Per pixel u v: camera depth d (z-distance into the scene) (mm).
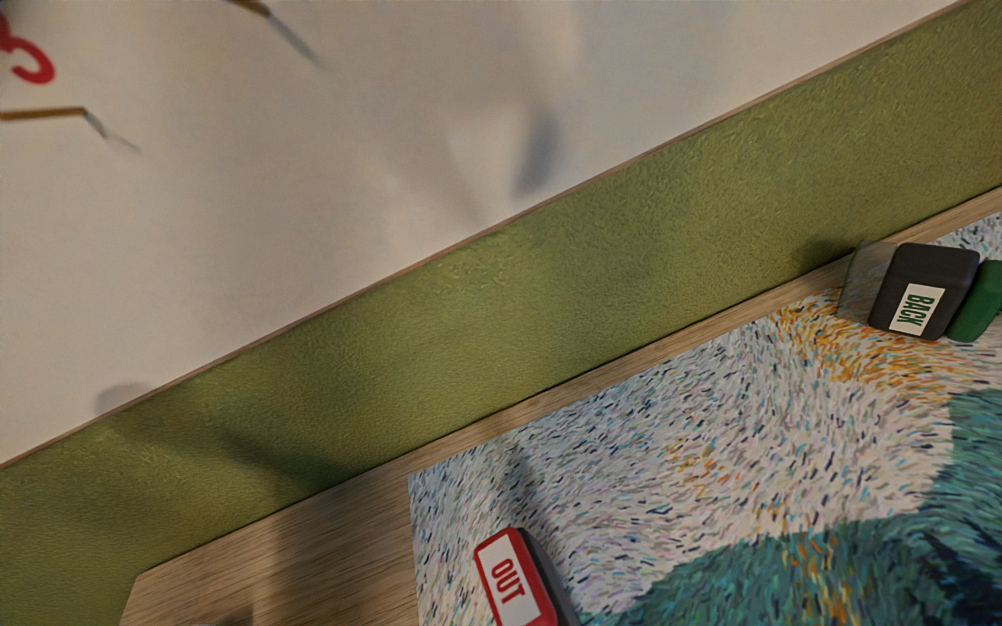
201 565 371
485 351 317
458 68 179
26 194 170
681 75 205
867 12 208
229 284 217
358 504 355
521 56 182
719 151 255
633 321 338
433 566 298
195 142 173
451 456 353
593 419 328
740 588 231
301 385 293
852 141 275
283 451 334
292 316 239
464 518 313
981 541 210
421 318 281
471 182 214
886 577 213
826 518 237
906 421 254
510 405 370
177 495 337
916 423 252
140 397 249
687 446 290
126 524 344
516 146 207
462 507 319
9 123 155
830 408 274
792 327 320
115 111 160
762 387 298
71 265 192
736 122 245
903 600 206
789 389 291
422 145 196
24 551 335
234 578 351
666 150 245
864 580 216
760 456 270
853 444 256
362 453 362
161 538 369
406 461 366
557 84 193
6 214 173
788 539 237
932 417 251
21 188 168
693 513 262
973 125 292
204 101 165
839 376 285
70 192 173
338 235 214
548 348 333
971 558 207
